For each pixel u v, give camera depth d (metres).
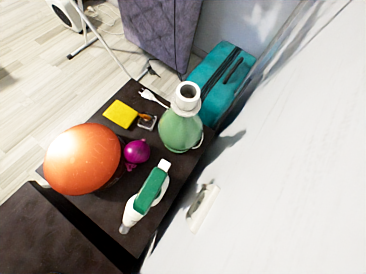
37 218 0.354
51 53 1.171
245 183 0.165
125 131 0.450
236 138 0.342
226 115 1.010
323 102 0.131
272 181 0.125
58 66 1.131
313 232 0.072
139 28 1.075
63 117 0.988
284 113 0.191
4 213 0.352
